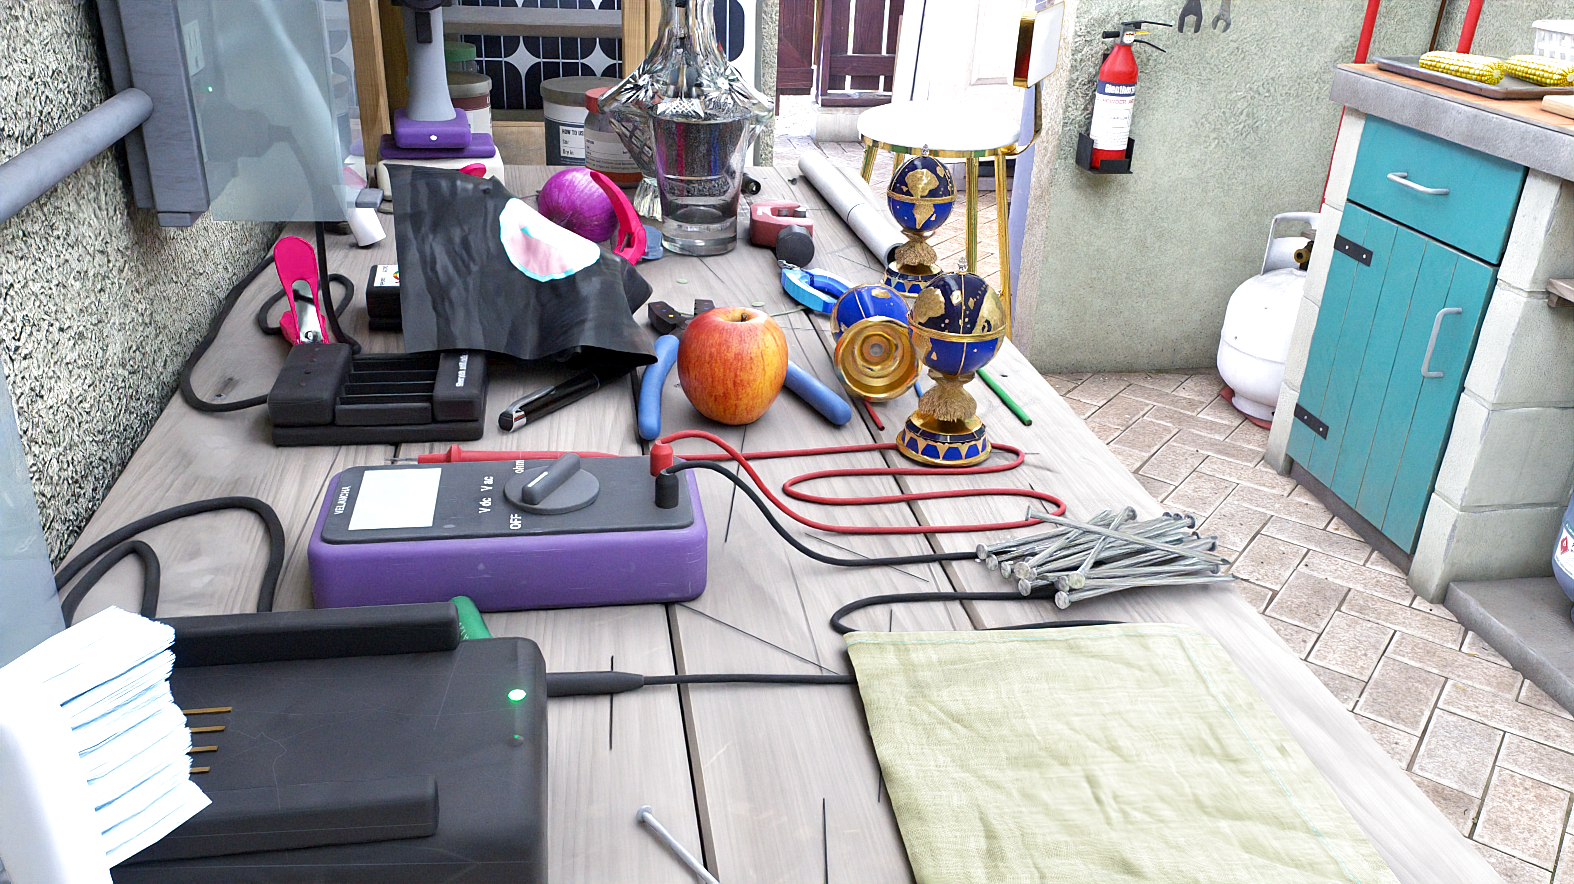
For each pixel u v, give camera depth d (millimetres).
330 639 445
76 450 667
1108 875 438
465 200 809
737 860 444
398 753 405
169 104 719
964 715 514
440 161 1192
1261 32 3029
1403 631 2280
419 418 724
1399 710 2060
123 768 129
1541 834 1813
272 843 364
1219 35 3013
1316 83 3105
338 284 977
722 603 592
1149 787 480
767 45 2169
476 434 734
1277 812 471
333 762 400
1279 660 569
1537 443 2238
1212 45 3021
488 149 1201
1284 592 2373
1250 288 3026
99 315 705
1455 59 2343
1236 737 510
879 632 562
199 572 598
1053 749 498
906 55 5469
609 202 1088
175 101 719
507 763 402
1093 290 3243
